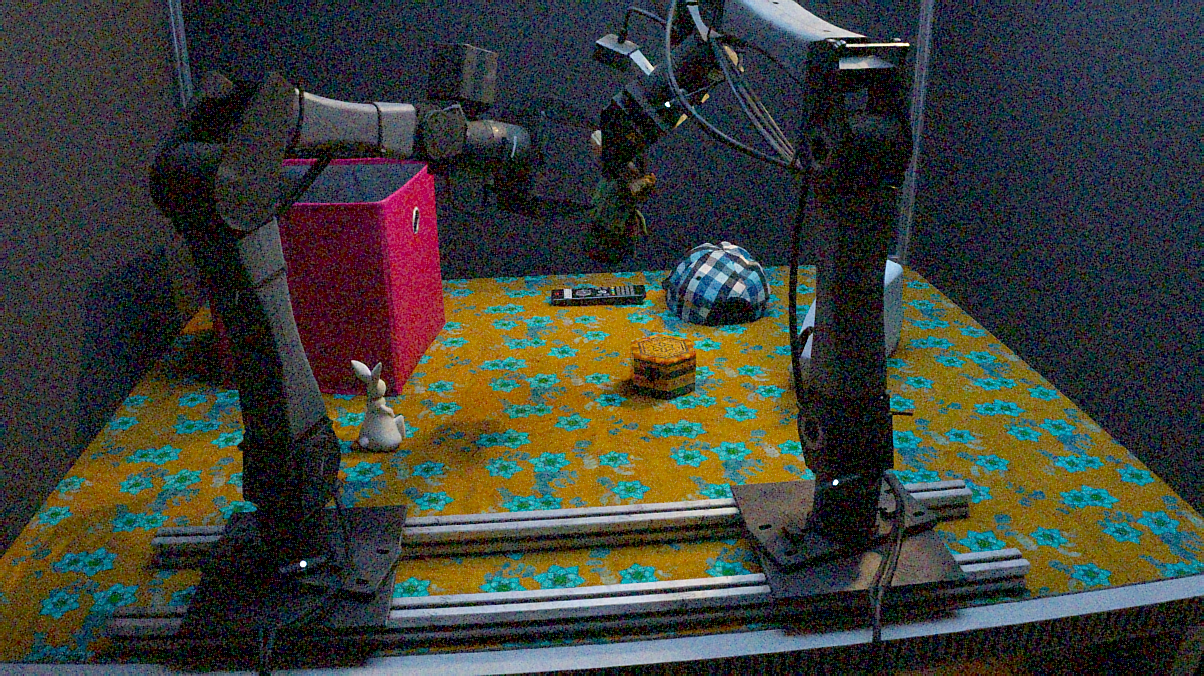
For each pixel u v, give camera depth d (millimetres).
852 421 821
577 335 1438
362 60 1511
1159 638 946
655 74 1005
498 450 1110
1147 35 987
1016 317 1346
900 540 841
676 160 1638
